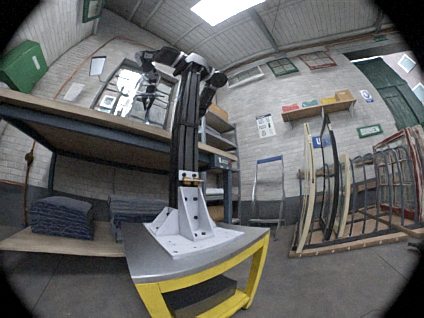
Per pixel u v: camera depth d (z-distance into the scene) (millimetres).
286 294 194
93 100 790
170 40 1728
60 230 174
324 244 407
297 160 1463
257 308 172
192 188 323
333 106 838
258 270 244
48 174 318
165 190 1504
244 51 1958
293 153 1522
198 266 138
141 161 992
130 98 1176
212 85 559
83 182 701
